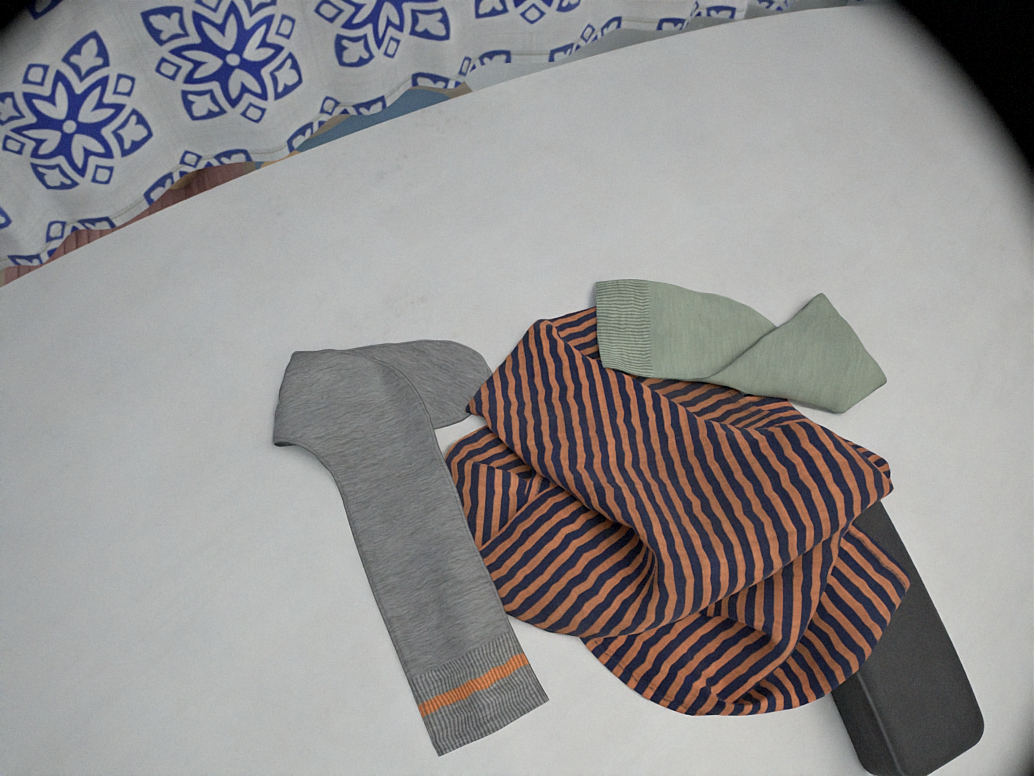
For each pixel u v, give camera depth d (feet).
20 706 0.979
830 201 1.334
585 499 0.983
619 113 1.466
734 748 0.915
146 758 0.944
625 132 1.437
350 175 1.415
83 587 1.059
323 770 0.931
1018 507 1.034
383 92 1.463
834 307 1.189
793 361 1.130
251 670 0.995
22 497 1.134
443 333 1.230
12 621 1.039
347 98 1.457
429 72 1.492
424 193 1.380
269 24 1.173
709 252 1.283
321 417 1.120
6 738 0.958
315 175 1.422
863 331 1.194
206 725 0.963
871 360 1.109
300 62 1.308
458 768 0.926
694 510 0.939
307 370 1.156
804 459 0.893
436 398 1.165
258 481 1.124
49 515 1.116
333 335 1.240
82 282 1.337
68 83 1.060
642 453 1.050
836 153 1.398
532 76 1.536
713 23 3.438
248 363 1.224
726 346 1.176
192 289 1.306
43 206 1.297
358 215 1.363
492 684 0.944
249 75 1.219
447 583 0.993
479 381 1.173
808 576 0.879
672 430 1.057
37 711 0.976
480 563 1.009
